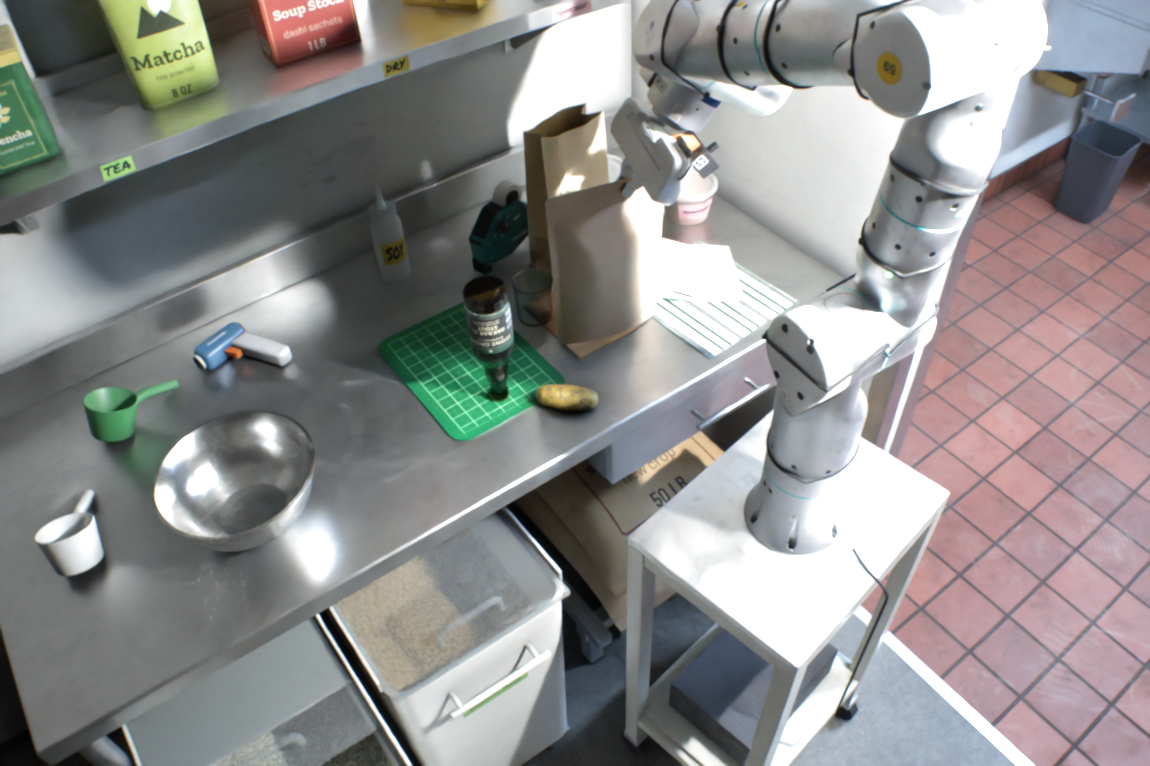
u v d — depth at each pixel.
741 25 0.935
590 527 1.850
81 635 1.168
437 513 1.303
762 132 1.674
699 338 1.544
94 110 1.187
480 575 1.712
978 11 0.754
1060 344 2.818
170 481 1.267
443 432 1.413
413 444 1.398
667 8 1.038
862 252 1.012
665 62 1.049
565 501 1.905
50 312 1.439
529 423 1.421
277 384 1.502
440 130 1.718
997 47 0.762
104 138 1.126
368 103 1.586
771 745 1.387
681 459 1.922
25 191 1.043
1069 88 2.969
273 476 1.349
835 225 1.631
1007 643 2.087
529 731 1.715
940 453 2.514
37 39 1.186
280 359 1.514
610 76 1.896
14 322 1.408
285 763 1.418
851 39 0.799
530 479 1.354
